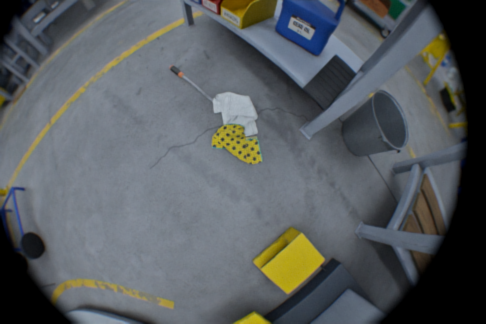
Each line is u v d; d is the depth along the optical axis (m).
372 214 0.555
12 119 0.768
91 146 0.682
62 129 0.717
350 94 0.373
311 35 0.504
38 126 0.729
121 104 0.759
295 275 0.412
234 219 0.587
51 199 0.570
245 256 0.534
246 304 0.451
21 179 0.586
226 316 0.427
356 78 0.576
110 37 0.977
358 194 0.596
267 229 0.570
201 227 0.576
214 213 0.595
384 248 0.478
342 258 0.497
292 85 0.786
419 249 0.194
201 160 0.665
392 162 0.636
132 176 0.639
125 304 0.417
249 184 0.632
